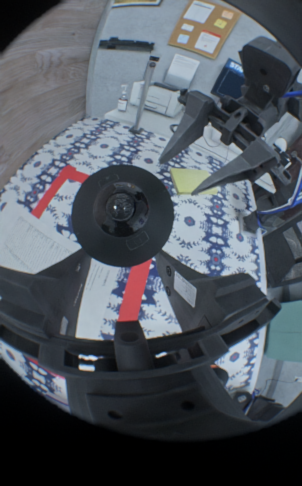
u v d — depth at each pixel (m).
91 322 0.171
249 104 0.110
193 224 0.397
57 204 0.269
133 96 0.761
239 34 0.446
